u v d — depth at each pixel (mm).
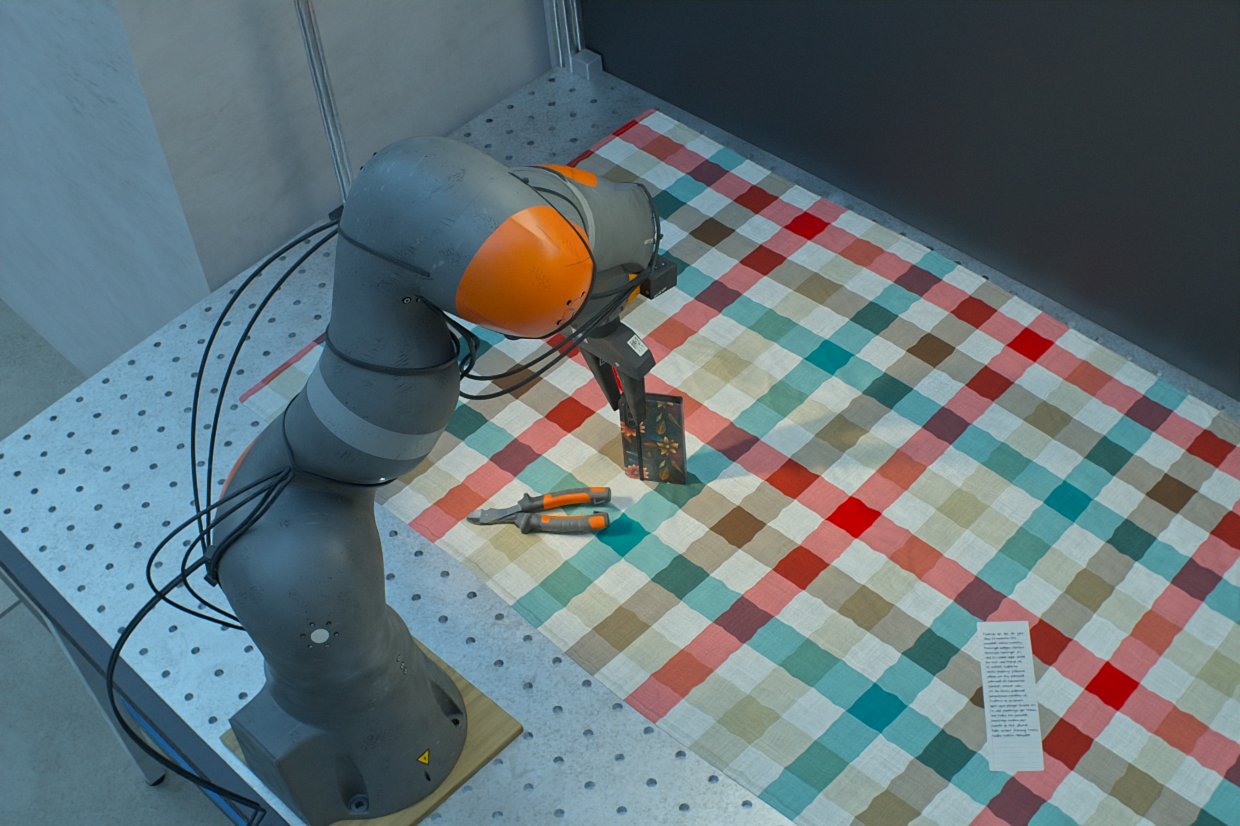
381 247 1374
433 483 2168
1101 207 2147
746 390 2247
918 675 1910
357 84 2640
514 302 1356
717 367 2280
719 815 1803
